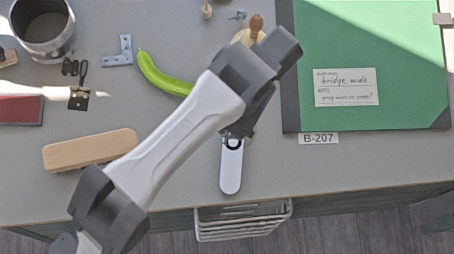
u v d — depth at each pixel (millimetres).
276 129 1274
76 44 1281
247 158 1259
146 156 798
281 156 1262
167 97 1283
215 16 1326
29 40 1302
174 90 1267
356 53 1306
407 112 1280
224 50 852
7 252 1944
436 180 1259
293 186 1248
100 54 1299
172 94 1284
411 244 1985
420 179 1259
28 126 1256
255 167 1255
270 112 1282
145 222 800
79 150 1192
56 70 1289
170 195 1237
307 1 1329
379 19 1324
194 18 1323
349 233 1987
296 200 1435
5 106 1256
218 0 1334
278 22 1316
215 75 831
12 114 1253
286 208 1570
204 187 1243
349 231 1989
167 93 1285
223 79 846
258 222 1451
